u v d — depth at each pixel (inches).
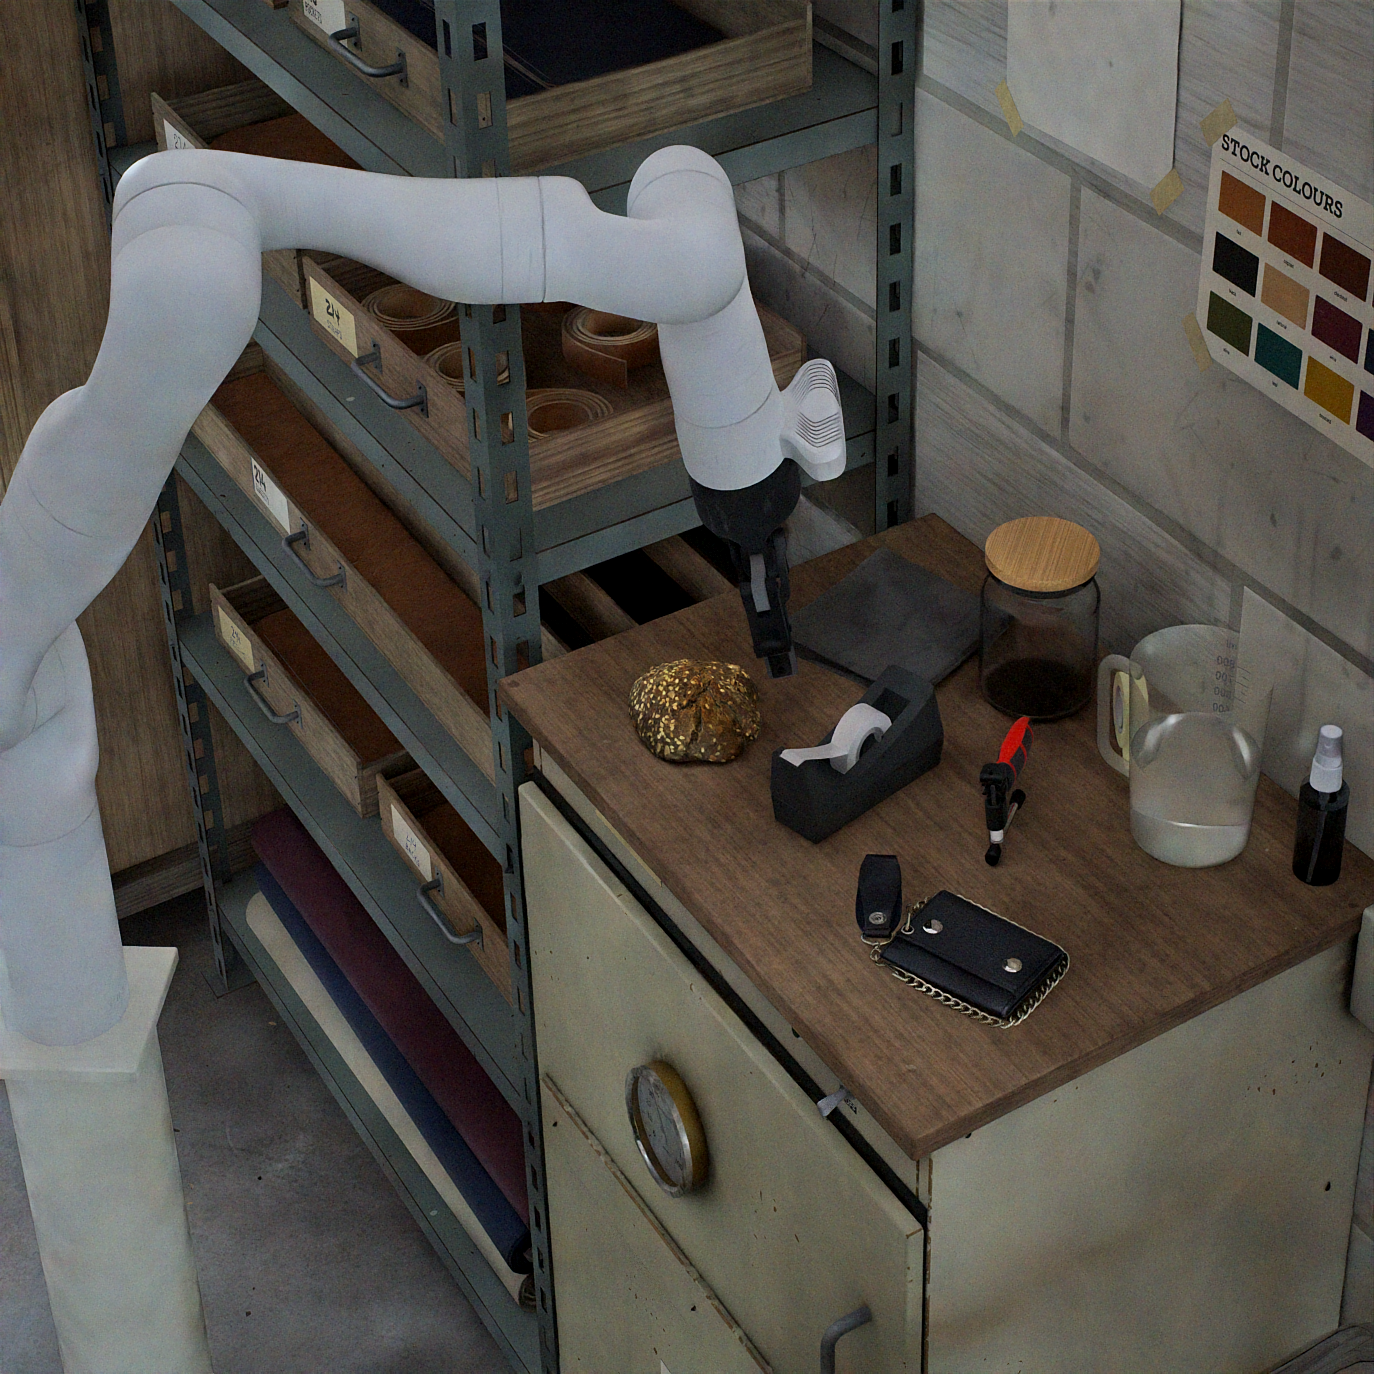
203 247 61.17
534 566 88.39
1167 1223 78.75
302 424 117.93
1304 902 77.02
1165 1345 81.49
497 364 97.18
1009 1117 72.38
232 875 145.60
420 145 86.87
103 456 65.38
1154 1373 81.82
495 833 95.19
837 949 76.00
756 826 80.74
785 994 74.53
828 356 99.12
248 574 133.92
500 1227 110.19
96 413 64.38
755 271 102.29
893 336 92.78
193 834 138.76
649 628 89.69
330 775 117.28
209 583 132.89
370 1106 122.80
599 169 84.89
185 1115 130.47
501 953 104.27
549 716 85.75
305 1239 123.53
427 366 93.00
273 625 125.96
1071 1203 75.65
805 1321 80.05
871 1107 71.42
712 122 87.62
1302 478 76.81
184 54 120.44
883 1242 73.62
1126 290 81.79
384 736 118.40
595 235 62.94
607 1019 87.80
